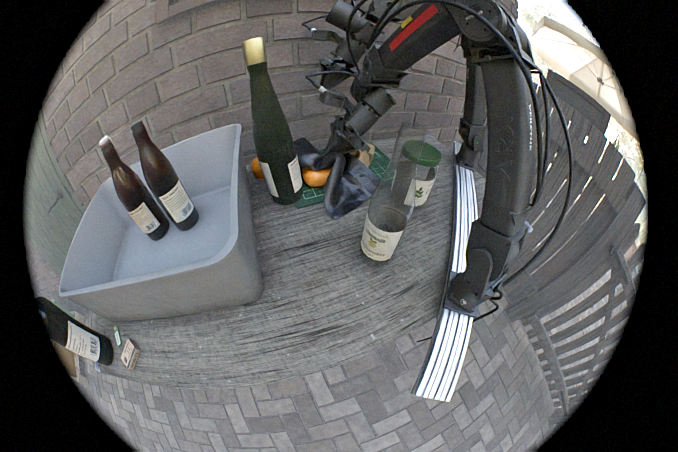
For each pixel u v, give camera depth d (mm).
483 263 175
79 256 137
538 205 671
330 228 381
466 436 363
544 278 640
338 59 324
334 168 393
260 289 270
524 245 795
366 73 309
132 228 348
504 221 153
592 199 312
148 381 127
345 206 418
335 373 781
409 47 201
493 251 168
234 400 603
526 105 97
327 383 742
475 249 186
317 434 518
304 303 279
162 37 191
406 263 328
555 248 571
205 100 375
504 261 153
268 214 402
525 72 75
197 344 209
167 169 267
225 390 635
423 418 544
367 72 304
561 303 478
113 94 198
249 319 254
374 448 441
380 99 339
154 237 318
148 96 276
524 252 797
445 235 369
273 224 384
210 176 417
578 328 291
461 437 372
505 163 138
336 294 291
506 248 150
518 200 134
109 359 102
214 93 374
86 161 232
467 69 332
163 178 261
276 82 426
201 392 582
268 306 272
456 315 237
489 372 647
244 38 306
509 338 768
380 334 246
